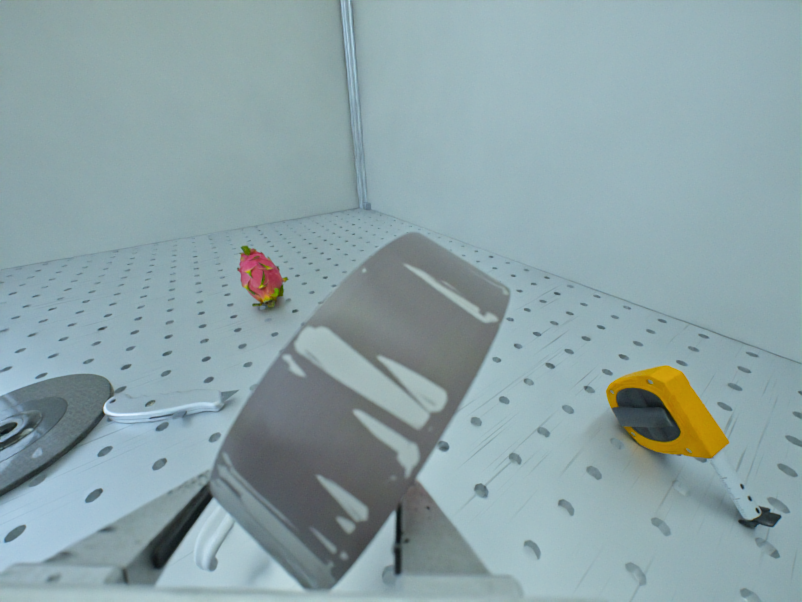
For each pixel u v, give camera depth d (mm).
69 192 756
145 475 273
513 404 332
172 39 749
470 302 86
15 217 721
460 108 695
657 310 488
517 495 249
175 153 843
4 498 259
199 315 521
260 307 541
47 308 559
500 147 638
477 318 82
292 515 69
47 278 685
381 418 66
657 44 395
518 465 272
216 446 297
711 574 202
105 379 376
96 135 742
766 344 395
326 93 1002
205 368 399
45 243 769
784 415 310
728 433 294
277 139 975
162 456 289
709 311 433
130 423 324
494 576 63
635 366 379
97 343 462
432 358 72
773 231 361
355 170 1176
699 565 206
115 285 641
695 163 399
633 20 407
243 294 586
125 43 708
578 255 569
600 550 215
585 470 266
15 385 381
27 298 598
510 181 643
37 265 761
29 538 232
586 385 354
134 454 292
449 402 68
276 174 1017
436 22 677
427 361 71
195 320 507
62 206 759
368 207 1215
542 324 467
